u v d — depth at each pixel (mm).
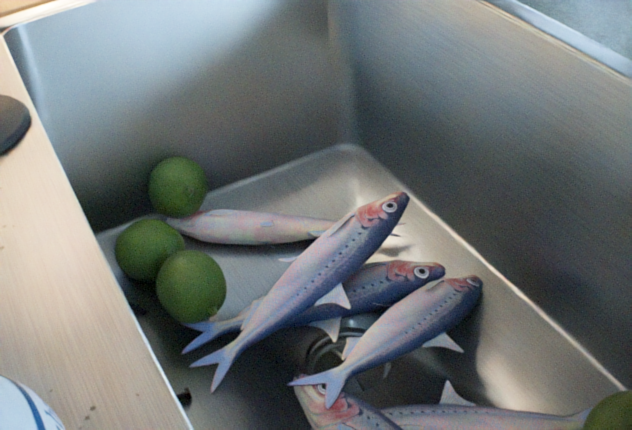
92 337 337
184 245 733
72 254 383
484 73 627
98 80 706
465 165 706
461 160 709
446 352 645
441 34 663
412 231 773
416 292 644
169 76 742
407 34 713
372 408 535
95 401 308
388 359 572
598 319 601
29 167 451
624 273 553
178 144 791
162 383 314
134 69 719
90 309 351
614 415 513
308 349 663
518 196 646
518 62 581
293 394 622
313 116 859
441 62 679
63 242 391
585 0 2612
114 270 758
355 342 591
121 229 808
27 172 446
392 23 730
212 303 666
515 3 589
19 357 329
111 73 709
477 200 708
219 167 833
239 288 726
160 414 301
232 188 852
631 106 489
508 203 664
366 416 524
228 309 705
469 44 631
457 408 570
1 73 558
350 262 656
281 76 808
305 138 871
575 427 563
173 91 754
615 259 558
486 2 595
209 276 665
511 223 670
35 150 465
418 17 685
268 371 643
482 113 651
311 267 658
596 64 507
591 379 607
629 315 563
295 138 863
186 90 760
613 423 511
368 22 772
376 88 809
